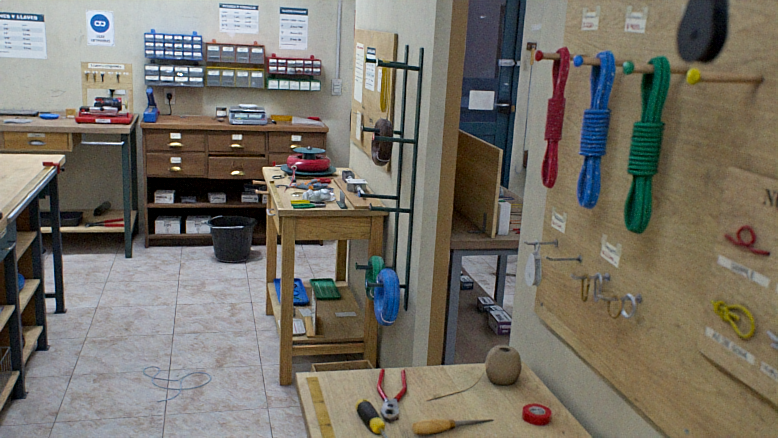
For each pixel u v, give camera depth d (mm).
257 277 5040
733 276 1161
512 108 6313
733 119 1179
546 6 1864
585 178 1519
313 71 5746
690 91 1282
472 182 3312
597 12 1582
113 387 3495
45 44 5430
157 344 3961
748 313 1118
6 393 3132
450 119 2875
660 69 1258
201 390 3509
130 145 5666
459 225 3265
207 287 4809
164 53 5496
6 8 5320
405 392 1751
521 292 2020
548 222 1814
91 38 5486
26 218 3655
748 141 1147
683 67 1285
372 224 3494
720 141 1209
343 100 6006
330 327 3784
